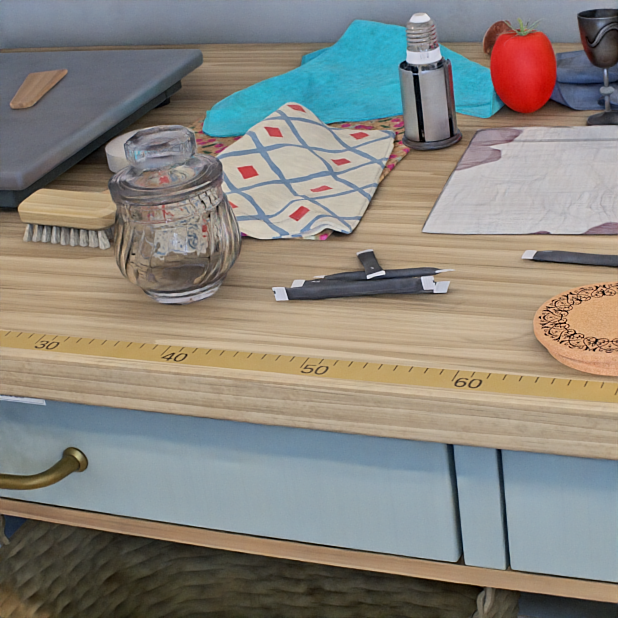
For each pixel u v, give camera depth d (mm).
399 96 1377
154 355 991
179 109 1463
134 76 1427
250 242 1141
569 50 1473
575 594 974
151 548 1734
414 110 1255
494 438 891
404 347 955
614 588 960
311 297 1031
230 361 968
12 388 1034
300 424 945
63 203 1180
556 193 1137
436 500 982
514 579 989
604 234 1068
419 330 973
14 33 1776
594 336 905
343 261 1086
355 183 1201
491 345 941
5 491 1147
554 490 941
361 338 974
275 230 1139
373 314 1003
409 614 1654
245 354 974
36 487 1074
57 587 1613
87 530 1669
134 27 1705
